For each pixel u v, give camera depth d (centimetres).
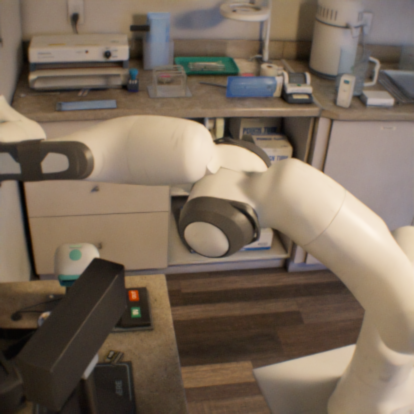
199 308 262.4
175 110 222.5
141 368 117.1
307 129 244.7
